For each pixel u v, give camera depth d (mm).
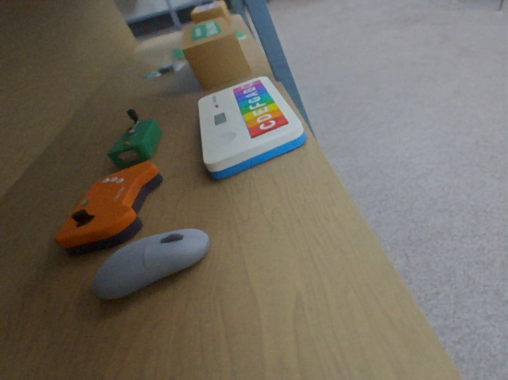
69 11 1178
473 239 623
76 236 410
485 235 624
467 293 539
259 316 305
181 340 301
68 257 431
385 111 1108
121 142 619
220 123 606
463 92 1107
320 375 253
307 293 315
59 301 371
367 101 1198
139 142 601
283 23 2726
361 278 316
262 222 410
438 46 1521
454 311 519
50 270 417
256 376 262
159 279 367
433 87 1183
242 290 333
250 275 346
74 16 1199
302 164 498
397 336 266
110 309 347
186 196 491
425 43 1591
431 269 589
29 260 442
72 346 319
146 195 507
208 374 271
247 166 511
